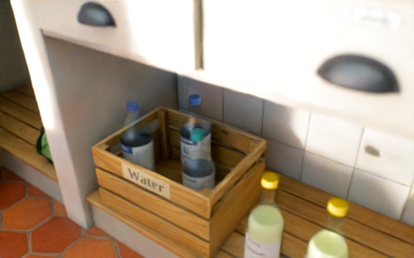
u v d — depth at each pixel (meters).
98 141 1.096
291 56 0.492
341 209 0.647
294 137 1.145
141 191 0.948
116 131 1.146
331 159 1.102
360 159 1.046
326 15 0.443
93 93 1.028
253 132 1.233
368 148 1.018
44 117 1.015
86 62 0.978
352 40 0.438
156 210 0.947
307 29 0.464
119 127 1.151
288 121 1.134
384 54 0.423
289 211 1.070
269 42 0.502
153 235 0.985
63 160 1.057
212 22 0.543
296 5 0.459
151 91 1.226
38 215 1.229
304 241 0.980
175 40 0.599
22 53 1.771
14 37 1.718
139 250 1.081
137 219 1.019
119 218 1.047
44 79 0.929
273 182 0.711
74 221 1.196
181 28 0.582
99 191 1.137
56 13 0.757
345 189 1.116
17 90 1.766
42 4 0.772
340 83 0.440
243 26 0.515
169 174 1.197
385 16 0.406
